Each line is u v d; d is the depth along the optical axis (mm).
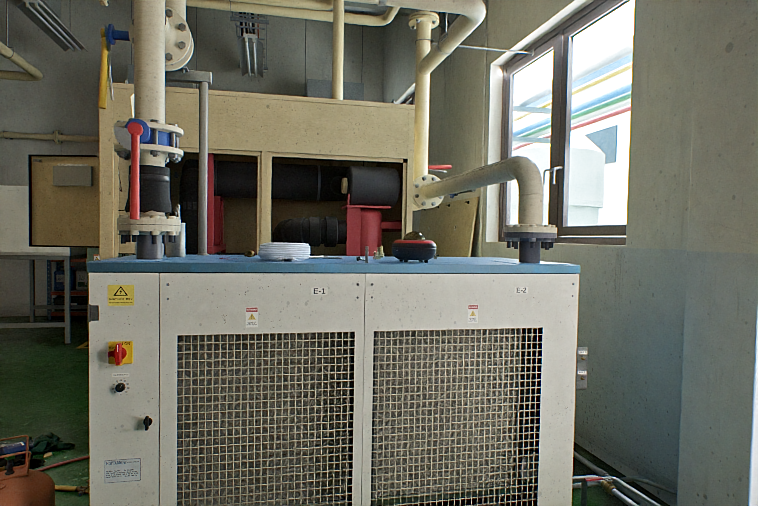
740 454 1609
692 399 1790
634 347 2401
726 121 1669
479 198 4152
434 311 1681
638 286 2379
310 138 2776
